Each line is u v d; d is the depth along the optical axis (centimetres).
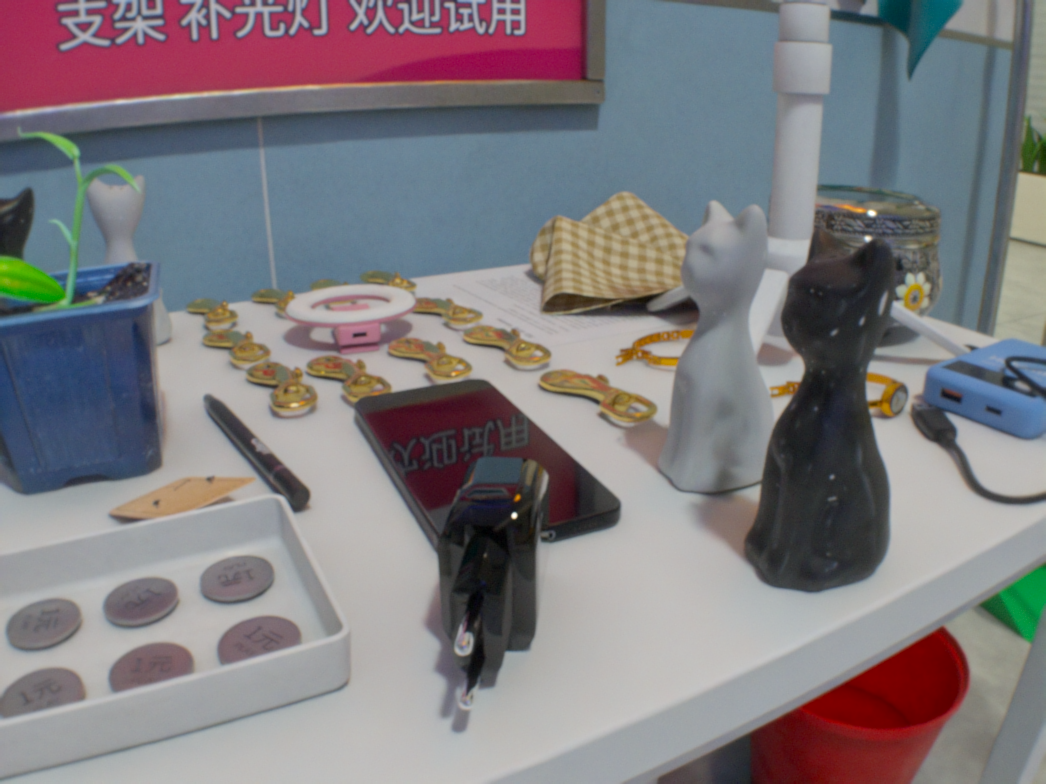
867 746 83.2
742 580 26.2
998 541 27.9
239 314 57.3
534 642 23.4
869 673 106.9
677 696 21.2
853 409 24.1
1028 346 43.3
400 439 34.8
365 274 65.2
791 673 23.4
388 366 46.4
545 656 22.8
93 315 29.7
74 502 31.0
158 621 23.7
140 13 53.9
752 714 23.1
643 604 25.1
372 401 38.7
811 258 25.0
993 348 42.9
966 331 52.7
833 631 23.8
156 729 18.9
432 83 65.5
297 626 23.1
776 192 42.2
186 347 50.2
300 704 20.8
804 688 24.1
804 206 41.8
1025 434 35.8
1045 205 478.1
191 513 26.6
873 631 25.1
